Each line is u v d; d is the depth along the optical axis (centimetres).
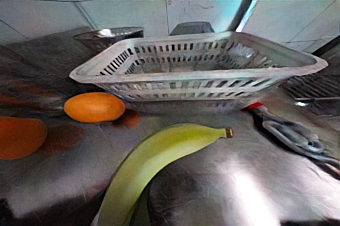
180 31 28.8
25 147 12.2
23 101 13.2
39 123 14.5
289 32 47.0
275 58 14.1
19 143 11.9
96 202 7.7
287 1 36.3
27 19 23.3
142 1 35.4
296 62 11.7
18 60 12.2
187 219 8.5
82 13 38.3
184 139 9.4
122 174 8.0
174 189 10.0
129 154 9.5
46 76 14.6
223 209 8.8
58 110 17.1
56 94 15.7
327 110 77.4
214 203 9.1
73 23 34.4
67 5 32.8
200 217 8.5
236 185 9.9
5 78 11.1
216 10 38.4
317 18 41.7
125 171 8.1
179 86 13.1
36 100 14.0
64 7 31.8
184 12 38.7
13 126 11.8
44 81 14.2
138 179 7.9
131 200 7.3
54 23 28.7
